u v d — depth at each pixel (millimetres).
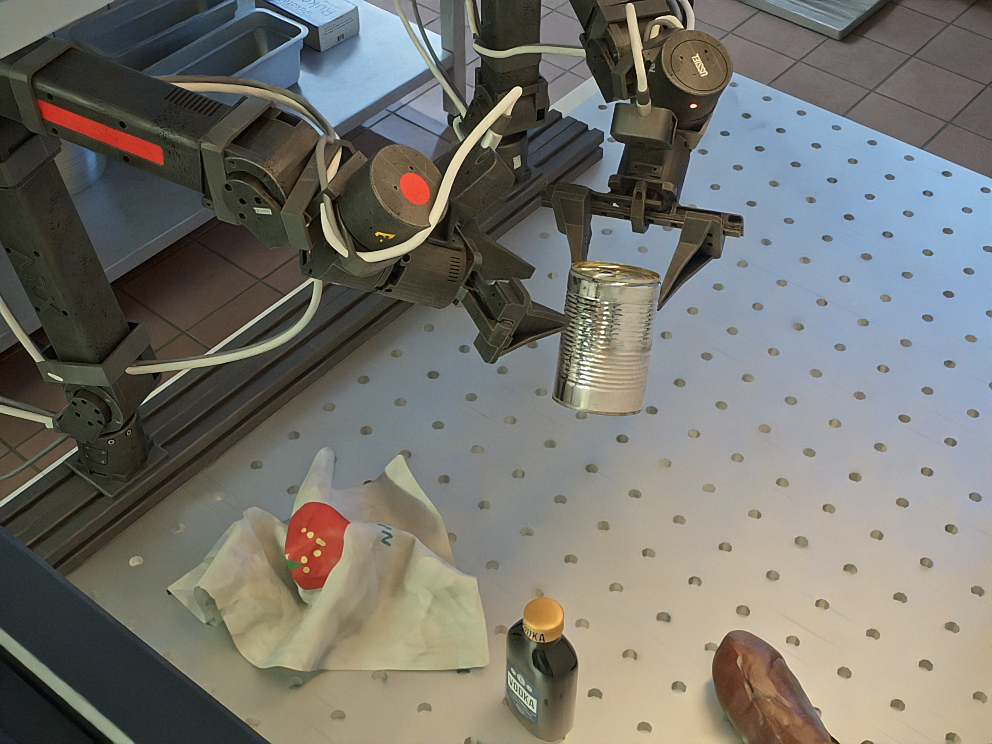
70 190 2666
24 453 2477
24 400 2570
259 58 2995
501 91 1490
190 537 1301
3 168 1045
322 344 1428
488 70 1495
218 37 2885
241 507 1327
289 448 1381
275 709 1171
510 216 1616
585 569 1276
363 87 2947
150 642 1218
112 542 1297
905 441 1389
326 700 1178
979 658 1208
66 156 2616
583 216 1159
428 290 1007
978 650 1214
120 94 974
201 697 217
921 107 3254
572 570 1275
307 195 938
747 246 1605
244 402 1370
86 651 223
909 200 1667
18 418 2538
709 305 1532
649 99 1085
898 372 1459
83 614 228
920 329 1506
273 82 2884
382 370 1459
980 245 1607
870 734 1155
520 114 1517
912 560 1284
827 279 1564
